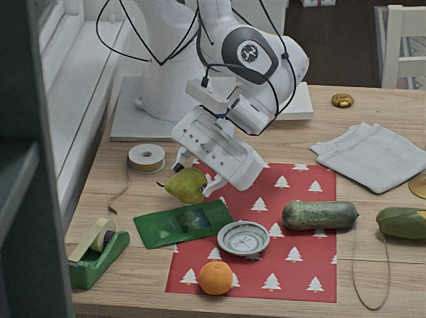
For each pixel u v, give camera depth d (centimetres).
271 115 174.4
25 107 73.3
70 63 225.3
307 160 199.1
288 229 179.7
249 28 169.2
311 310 161.2
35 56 70.9
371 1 443.7
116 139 205.5
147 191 190.4
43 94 73.6
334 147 200.5
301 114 206.5
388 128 209.3
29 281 83.5
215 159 172.6
